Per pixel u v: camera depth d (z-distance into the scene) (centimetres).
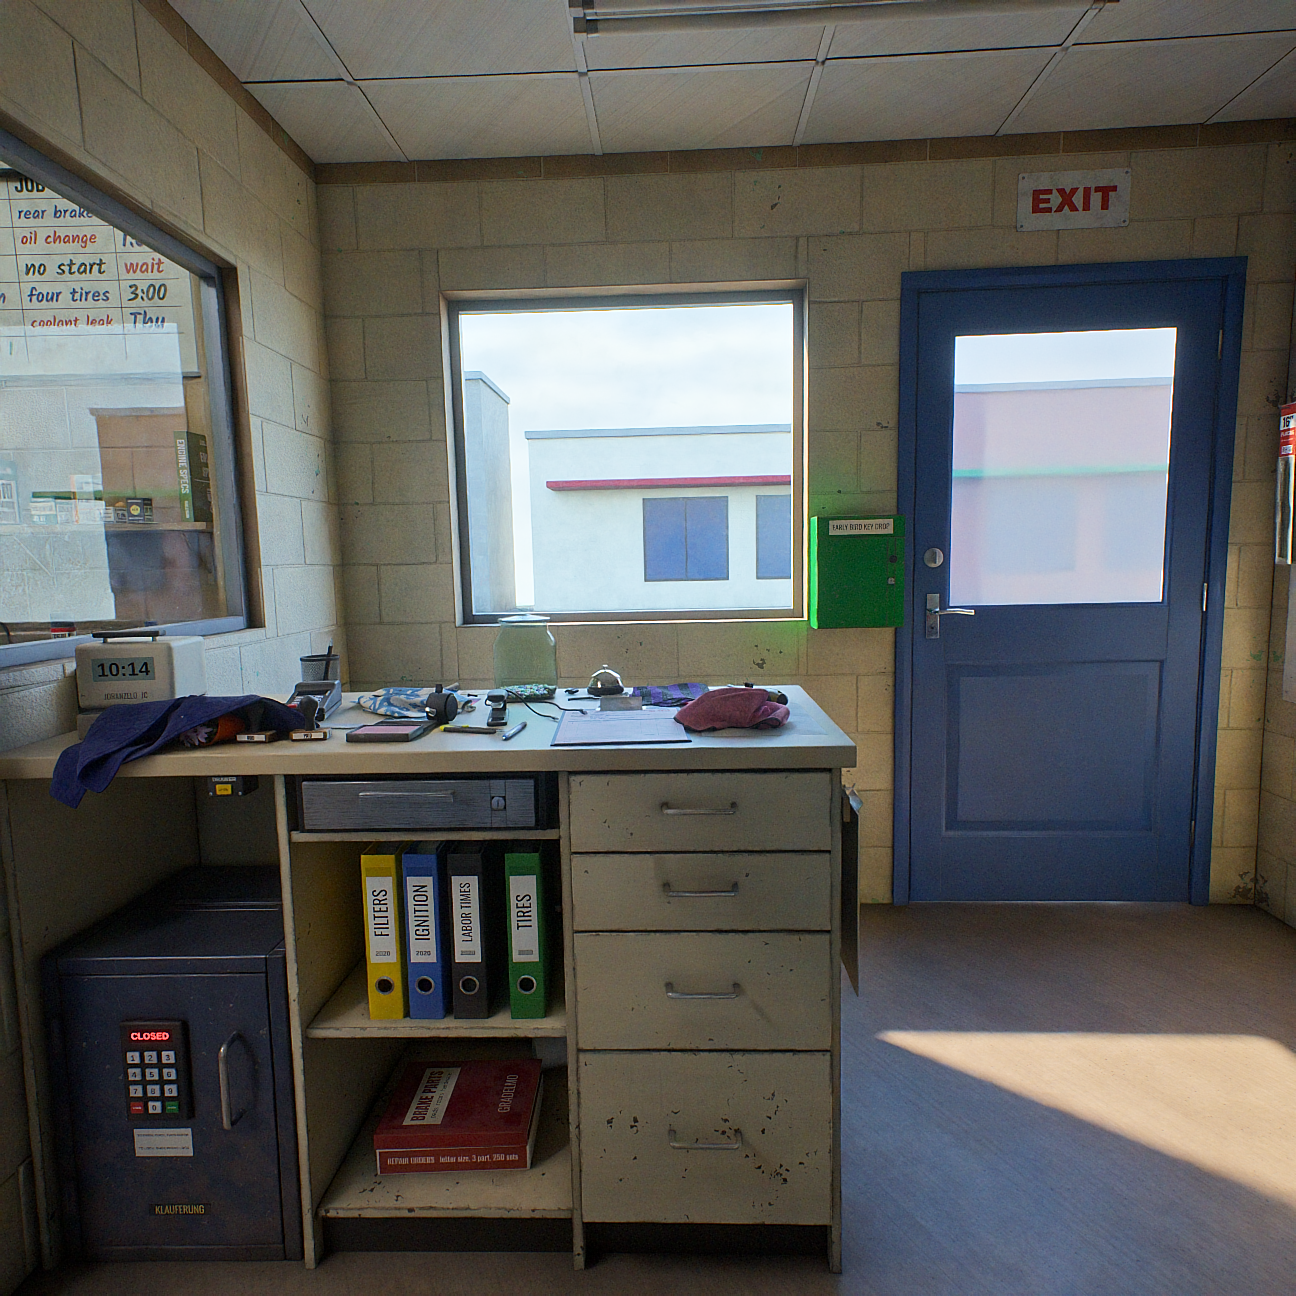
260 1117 143.3
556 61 214.1
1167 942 255.8
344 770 131.7
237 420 221.4
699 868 131.7
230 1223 145.8
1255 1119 177.4
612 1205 138.8
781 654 278.2
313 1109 144.0
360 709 169.8
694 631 278.4
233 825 189.1
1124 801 280.1
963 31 206.6
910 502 269.9
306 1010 141.7
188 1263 146.7
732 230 263.8
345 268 269.4
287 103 231.6
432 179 265.3
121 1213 146.3
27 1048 141.8
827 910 131.7
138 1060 141.2
